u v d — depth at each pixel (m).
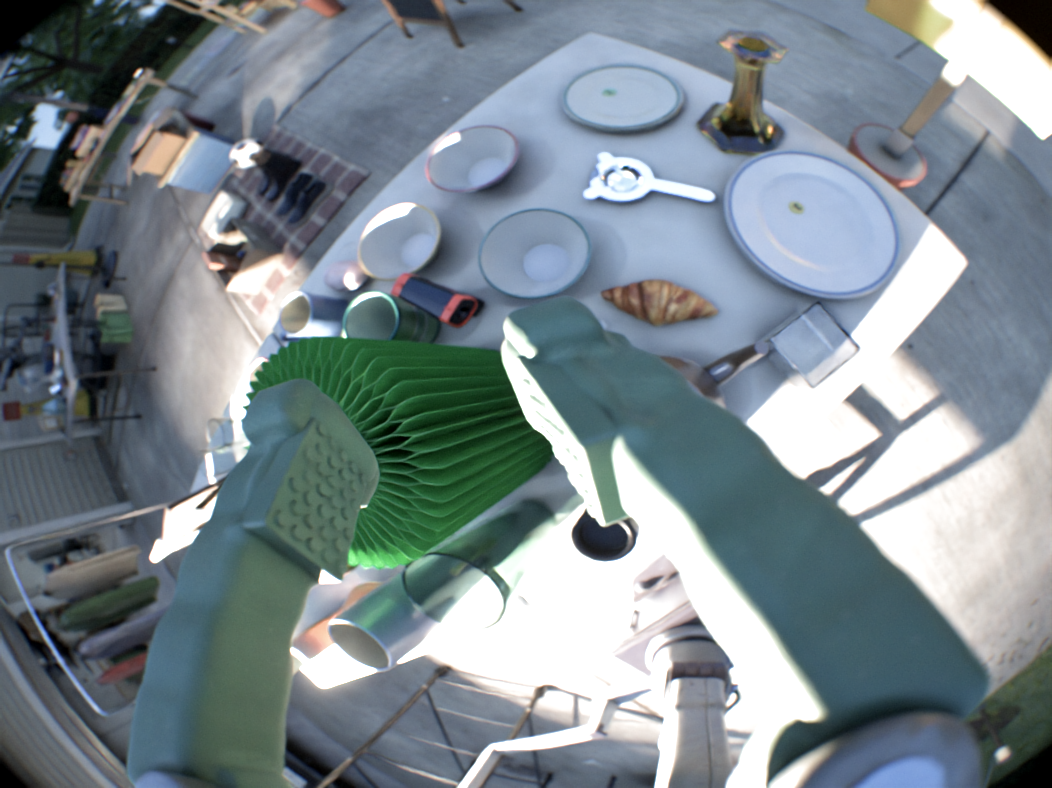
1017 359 0.712
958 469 0.859
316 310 0.548
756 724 1.166
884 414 0.960
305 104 1.545
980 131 0.521
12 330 2.476
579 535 0.426
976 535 0.822
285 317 0.575
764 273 0.414
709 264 0.450
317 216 1.539
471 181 0.527
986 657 0.713
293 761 2.306
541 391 0.062
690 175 0.435
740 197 0.396
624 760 1.412
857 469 1.008
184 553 2.488
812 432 1.053
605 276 0.495
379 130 1.399
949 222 0.747
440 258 0.565
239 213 1.689
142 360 2.342
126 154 2.822
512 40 1.134
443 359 0.351
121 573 1.391
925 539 0.916
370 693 1.927
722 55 0.887
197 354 1.982
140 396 2.411
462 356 0.410
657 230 0.464
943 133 0.629
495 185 0.510
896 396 0.938
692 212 0.445
